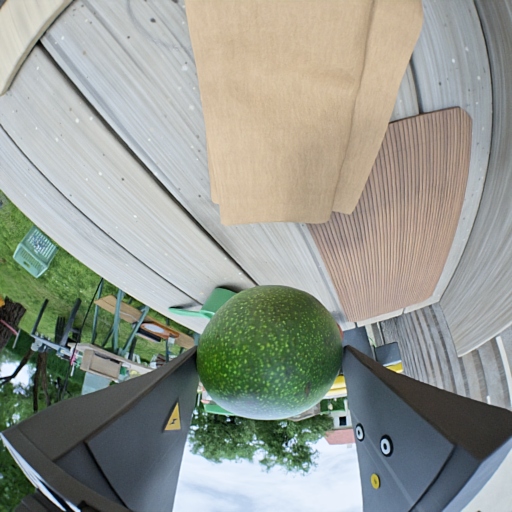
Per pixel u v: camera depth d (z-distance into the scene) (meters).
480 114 0.073
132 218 0.170
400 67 0.070
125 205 0.159
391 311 0.315
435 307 0.531
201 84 0.084
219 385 0.062
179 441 0.056
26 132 0.086
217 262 0.218
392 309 0.308
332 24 0.050
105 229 0.180
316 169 0.110
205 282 0.248
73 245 0.200
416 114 0.093
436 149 0.106
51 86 0.068
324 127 0.098
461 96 0.071
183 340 2.145
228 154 0.106
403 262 0.208
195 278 0.242
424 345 0.686
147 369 1.357
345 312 0.307
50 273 1.771
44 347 5.960
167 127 0.112
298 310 0.077
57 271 1.747
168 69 0.083
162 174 0.139
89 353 1.066
